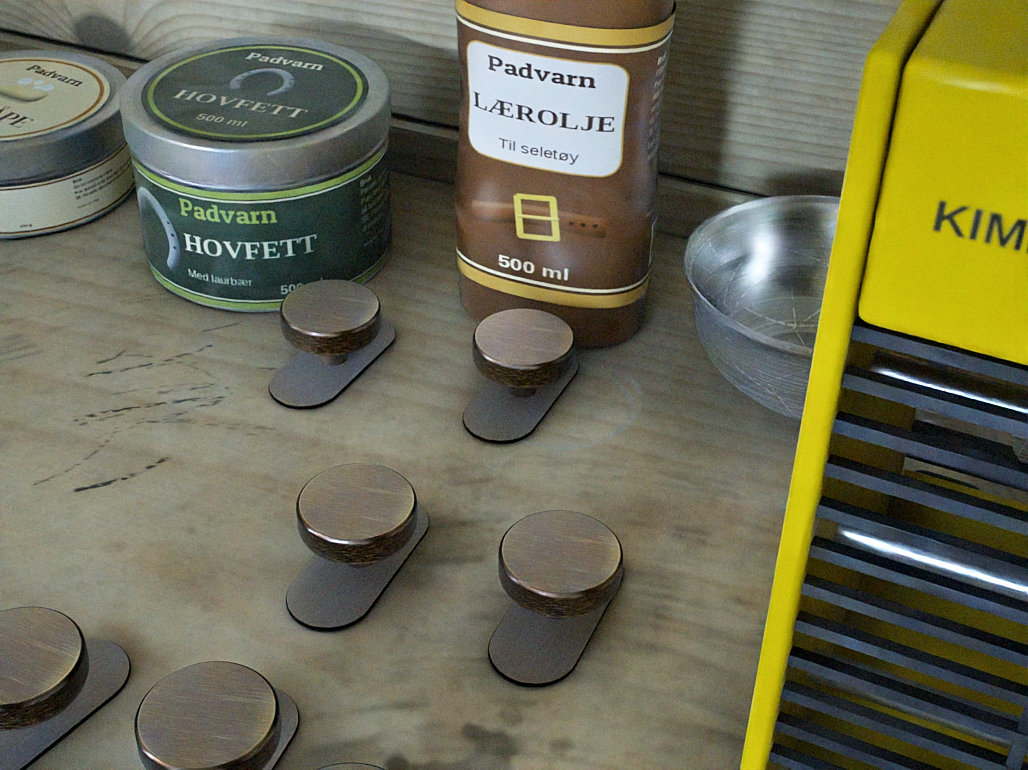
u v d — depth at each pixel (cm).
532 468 50.3
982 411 24.9
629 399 53.7
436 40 63.4
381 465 50.2
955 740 29.6
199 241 55.9
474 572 46.0
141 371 54.3
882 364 29.5
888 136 22.9
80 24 71.1
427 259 61.4
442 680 42.2
